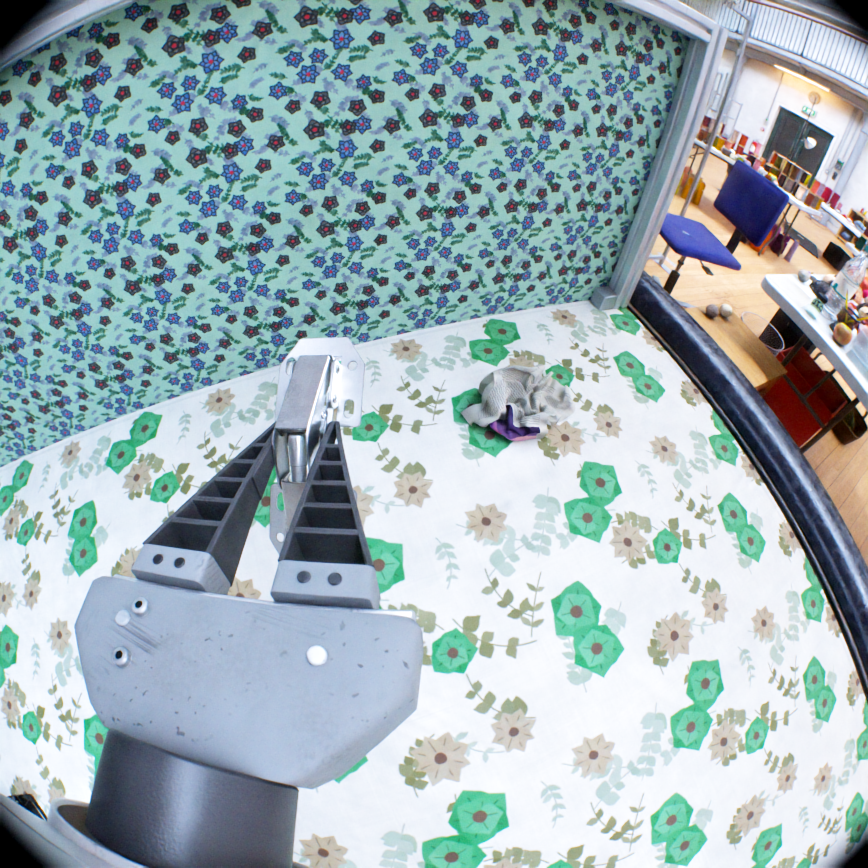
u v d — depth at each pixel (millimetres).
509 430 536
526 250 604
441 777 314
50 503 435
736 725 327
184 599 97
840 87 2903
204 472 496
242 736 69
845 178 4025
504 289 663
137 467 489
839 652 359
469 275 611
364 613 102
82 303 363
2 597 331
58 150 208
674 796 284
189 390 569
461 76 338
